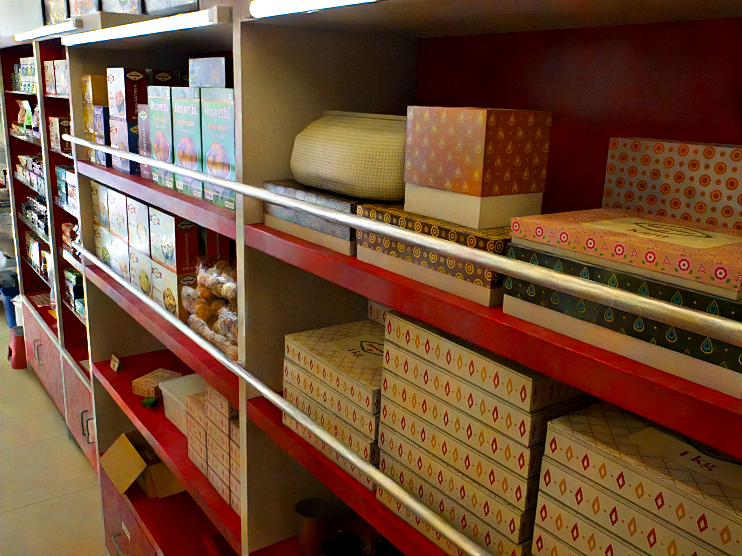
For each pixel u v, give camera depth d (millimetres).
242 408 1434
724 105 958
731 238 726
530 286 789
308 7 1005
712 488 655
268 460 1485
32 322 4196
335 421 1159
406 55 1453
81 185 2353
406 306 938
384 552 1508
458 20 1085
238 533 1576
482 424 870
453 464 926
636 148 952
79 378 3291
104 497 2621
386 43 1417
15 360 4572
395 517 1039
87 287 2443
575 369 717
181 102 1607
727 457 713
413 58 1465
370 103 1428
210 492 1731
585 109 1143
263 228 1288
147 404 2170
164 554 2054
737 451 587
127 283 1916
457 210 918
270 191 1167
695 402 612
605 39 1096
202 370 1603
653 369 671
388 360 1015
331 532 1590
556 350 734
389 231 894
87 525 2985
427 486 977
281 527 1548
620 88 1086
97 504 3137
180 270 1781
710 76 969
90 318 2474
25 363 4594
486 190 880
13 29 5092
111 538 2610
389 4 919
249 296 1366
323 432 1115
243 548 1526
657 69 1032
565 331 758
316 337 1276
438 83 1424
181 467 1841
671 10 885
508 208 912
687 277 638
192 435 1842
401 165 1052
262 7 1103
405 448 1005
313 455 1210
